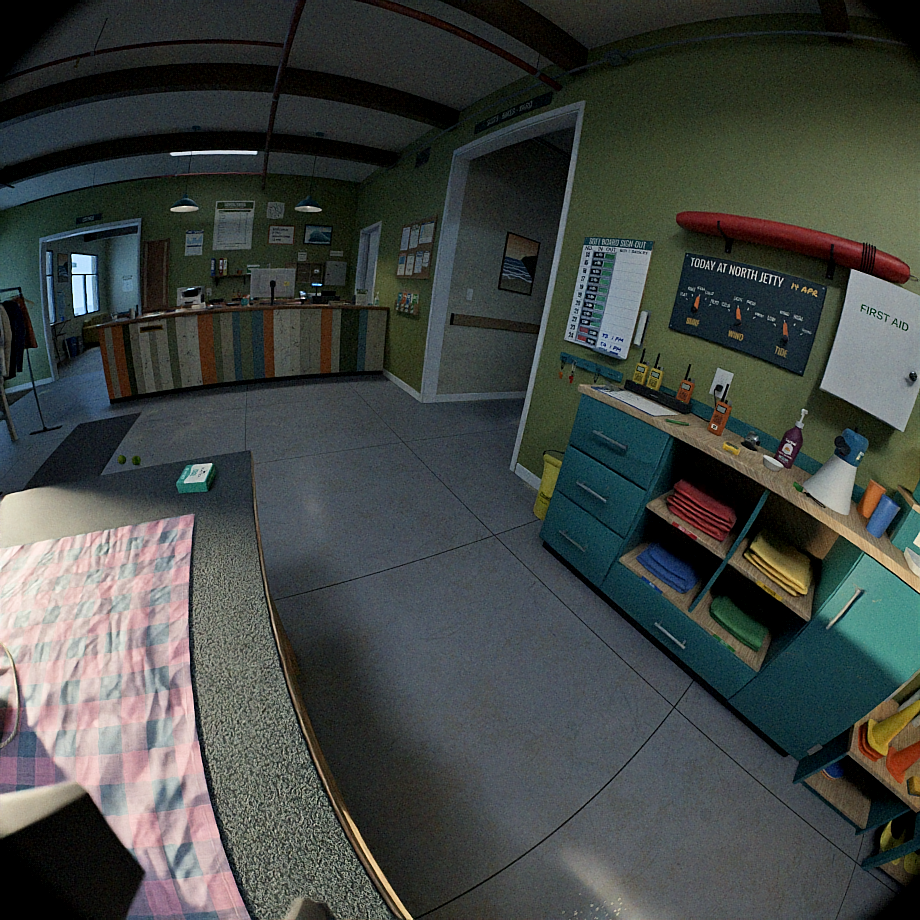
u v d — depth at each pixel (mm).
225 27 625
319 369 3893
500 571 1573
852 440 612
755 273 954
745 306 1032
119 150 1408
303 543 1507
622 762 785
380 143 2995
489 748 832
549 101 1451
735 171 857
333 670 988
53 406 2177
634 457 1186
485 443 2876
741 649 886
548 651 1197
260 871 110
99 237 4201
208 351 2993
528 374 4247
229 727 218
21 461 1280
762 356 1024
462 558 1617
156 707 199
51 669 155
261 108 1805
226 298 4355
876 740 354
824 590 685
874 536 545
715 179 946
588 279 1654
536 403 2204
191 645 278
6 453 1262
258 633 324
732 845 433
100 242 4768
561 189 3113
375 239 4796
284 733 233
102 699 171
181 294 3647
